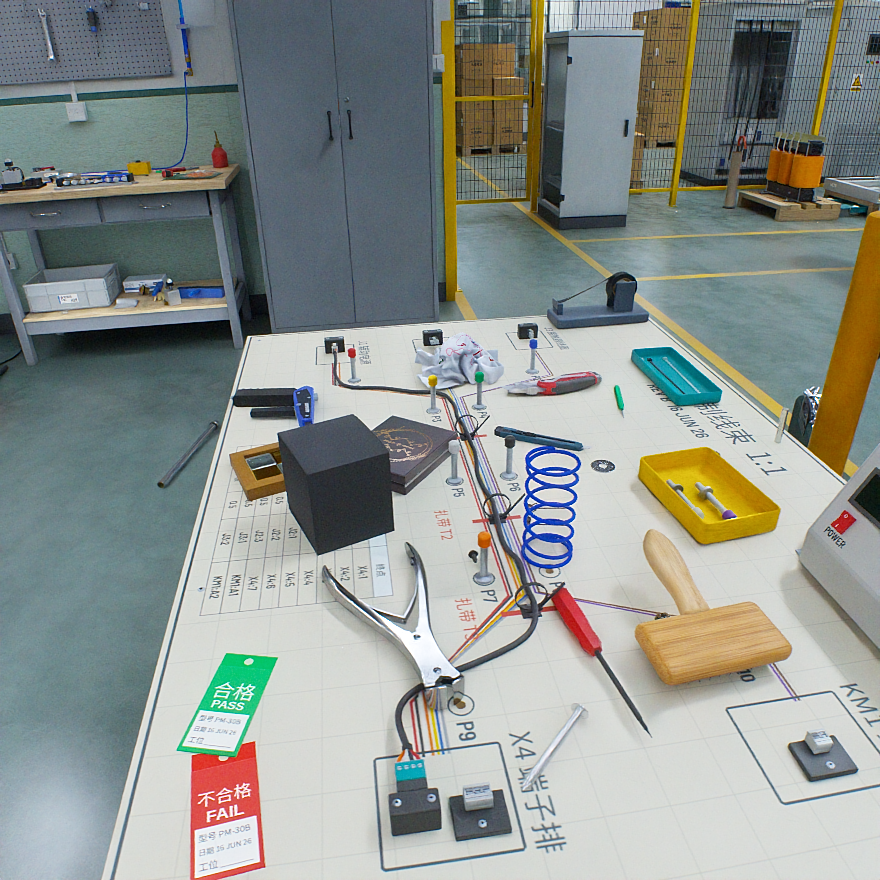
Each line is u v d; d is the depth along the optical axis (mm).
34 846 1320
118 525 2269
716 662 568
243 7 2964
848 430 1357
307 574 729
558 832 478
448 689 592
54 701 1637
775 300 4135
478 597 692
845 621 647
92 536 2218
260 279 4017
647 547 671
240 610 683
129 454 2680
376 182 3403
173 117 3544
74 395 3173
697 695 579
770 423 995
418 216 3511
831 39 6118
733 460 908
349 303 3681
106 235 3778
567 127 5461
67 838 1336
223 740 549
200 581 722
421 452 890
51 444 2766
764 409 2888
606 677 599
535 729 554
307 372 1193
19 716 1597
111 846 474
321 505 729
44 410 3042
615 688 588
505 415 1036
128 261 3862
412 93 3229
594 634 620
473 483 875
